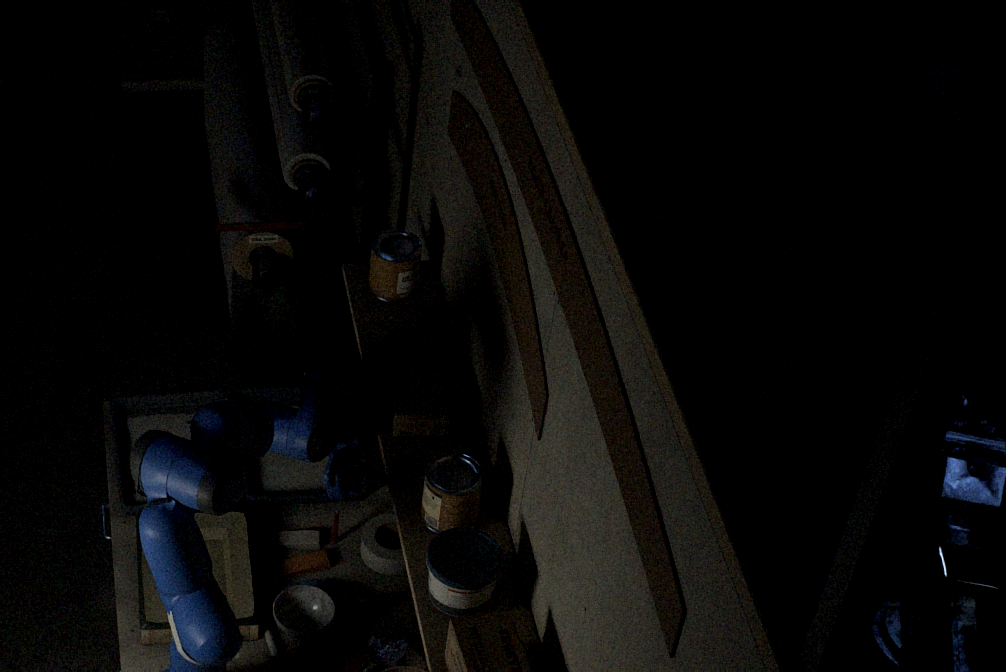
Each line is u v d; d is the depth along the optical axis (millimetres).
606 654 2835
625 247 2671
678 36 7391
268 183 4454
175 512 3152
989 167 777
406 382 3642
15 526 5028
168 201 6010
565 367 2995
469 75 3603
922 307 1750
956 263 1674
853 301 6206
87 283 5839
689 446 2391
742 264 6291
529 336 3202
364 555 3939
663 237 2700
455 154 3774
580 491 2941
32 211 6087
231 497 3134
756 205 6563
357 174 5111
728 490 2315
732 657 2264
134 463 3175
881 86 7287
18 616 4790
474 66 3527
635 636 2676
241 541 3868
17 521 5043
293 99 4071
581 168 2835
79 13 7048
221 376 5582
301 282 4329
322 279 4336
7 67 6718
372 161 4125
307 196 4140
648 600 2604
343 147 5355
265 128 4654
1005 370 5957
